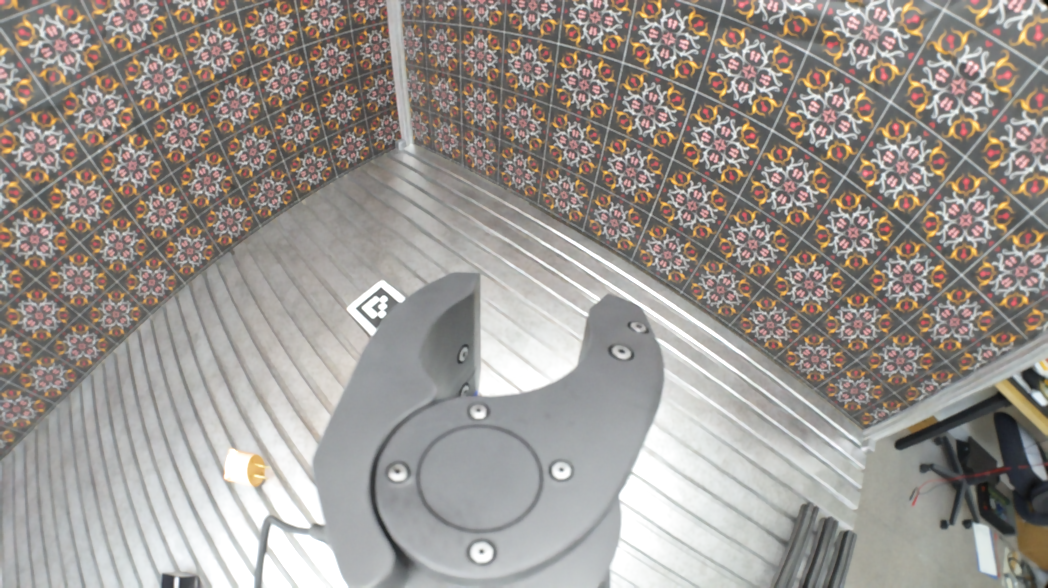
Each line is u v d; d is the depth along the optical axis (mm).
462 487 60
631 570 280
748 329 451
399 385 81
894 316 265
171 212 374
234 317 426
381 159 685
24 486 177
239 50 330
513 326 458
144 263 363
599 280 519
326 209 580
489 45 440
